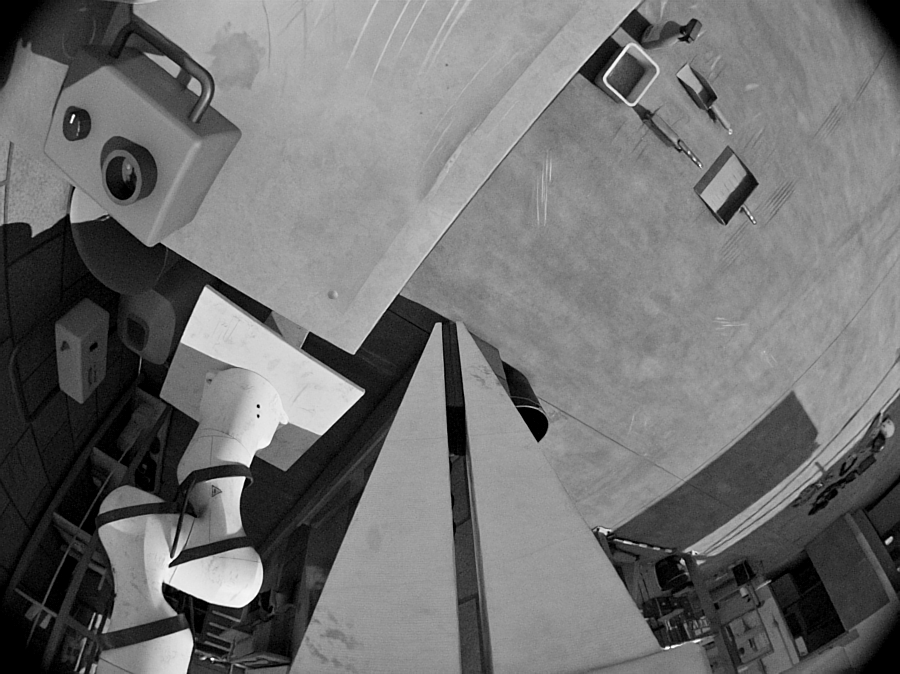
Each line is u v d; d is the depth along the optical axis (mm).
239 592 389
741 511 2843
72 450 1003
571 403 1767
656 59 947
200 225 346
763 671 3753
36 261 515
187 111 237
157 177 239
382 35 264
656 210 1254
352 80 286
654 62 886
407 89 294
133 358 1405
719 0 788
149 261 777
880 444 2376
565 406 1776
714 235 1308
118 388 1341
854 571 3404
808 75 885
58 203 513
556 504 55
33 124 236
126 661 212
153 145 224
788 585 5380
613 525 2559
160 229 269
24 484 661
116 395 1343
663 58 943
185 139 226
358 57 274
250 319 581
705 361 1680
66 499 1014
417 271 1360
